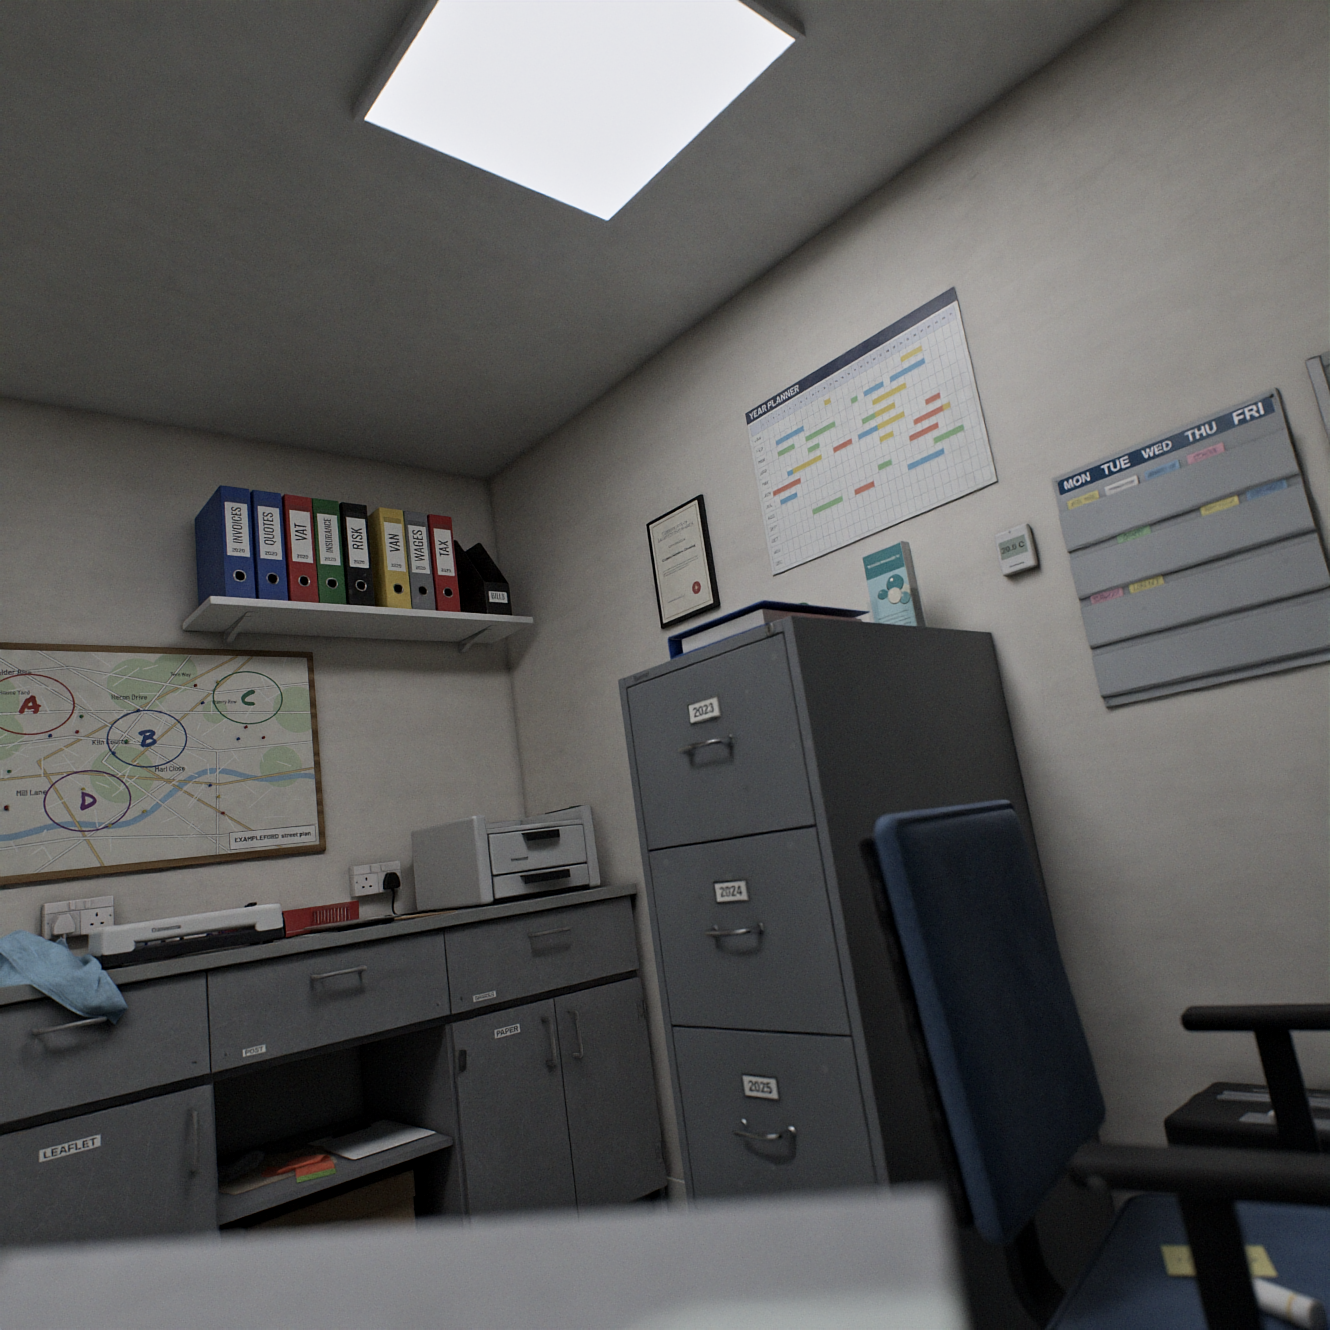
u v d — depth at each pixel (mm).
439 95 1735
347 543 2790
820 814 1501
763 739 1597
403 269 2254
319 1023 2140
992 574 1970
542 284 2389
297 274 2218
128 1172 1848
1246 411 1616
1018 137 1951
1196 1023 1239
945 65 1876
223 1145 2442
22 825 2325
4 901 2279
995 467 1971
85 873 2385
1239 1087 1547
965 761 1788
